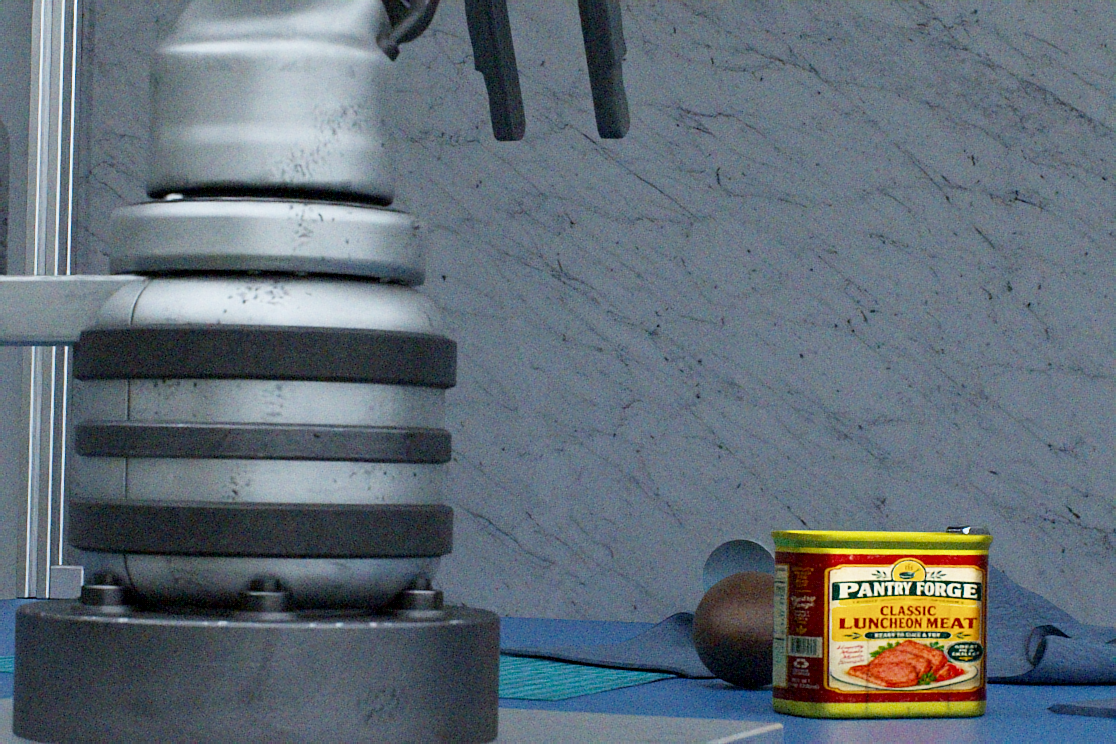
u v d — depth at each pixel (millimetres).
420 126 2139
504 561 2100
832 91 2024
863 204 2012
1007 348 1971
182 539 963
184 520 963
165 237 985
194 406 968
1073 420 1952
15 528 2298
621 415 2071
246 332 962
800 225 2028
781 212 2034
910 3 2006
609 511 2072
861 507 2004
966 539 1282
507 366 2105
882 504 1998
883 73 2011
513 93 1312
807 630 1264
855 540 1261
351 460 975
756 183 2041
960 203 1987
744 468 2036
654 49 2074
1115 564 1938
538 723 1090
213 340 963
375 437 978
